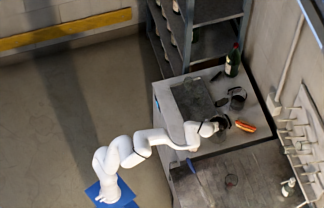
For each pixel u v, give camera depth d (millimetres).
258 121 4155
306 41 3326
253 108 4197
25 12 4863
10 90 5231
